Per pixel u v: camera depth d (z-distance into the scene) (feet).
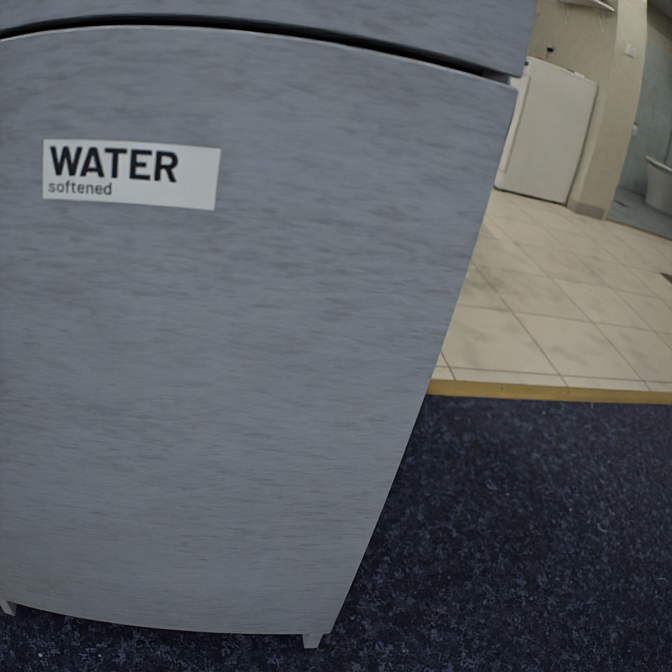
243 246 1.006
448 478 3.125
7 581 1.555
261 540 1.492
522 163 9.633
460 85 0.877
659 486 3.293
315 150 0.921
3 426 1.173
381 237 1.027
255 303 1.075
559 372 4.420
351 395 1.231
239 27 2.161
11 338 1.047
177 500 1.364
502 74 0.928
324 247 1.026
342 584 1.674
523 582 2.515
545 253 7.166
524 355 4.559
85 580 1.551
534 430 3.661
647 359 4.996
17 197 0.888
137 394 1.164
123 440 1.232
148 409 1.190
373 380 1.215
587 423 3.838
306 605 1.730
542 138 9.372
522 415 3.793
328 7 0.781
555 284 6.206
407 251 1.049
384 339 1.157
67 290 1.007
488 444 3.452
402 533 2.718
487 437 3.514
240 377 1.169
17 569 1.510
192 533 1.446
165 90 0.829
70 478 1.287
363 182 0.963
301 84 0.853
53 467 1.260
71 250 0.963
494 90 0.885
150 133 0.867
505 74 0.929
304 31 0.858
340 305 1.099
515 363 4.413
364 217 1.001
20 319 1.026
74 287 1.006
